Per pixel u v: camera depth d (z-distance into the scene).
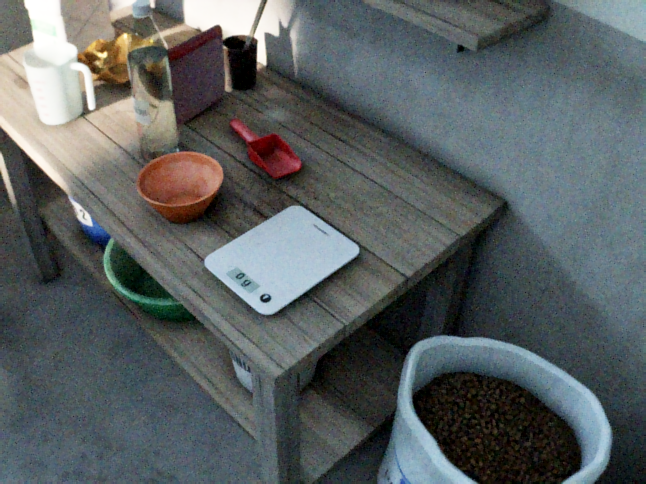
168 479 1.670
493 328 1.521
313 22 1.476
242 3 1.627
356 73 1.457
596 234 1.186
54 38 1.622
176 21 1.866
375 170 1.370
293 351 1.037
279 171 1.326
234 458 1.724
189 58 1.407
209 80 1.484
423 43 1.277
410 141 1.437
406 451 1.092
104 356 1.950
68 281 2.164
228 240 1.212
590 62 1.031
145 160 1.382
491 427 1.129
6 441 1.717
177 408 1.831
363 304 1.110
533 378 1.169
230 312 1.091
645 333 1.196
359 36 1.394
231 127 1.450
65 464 1.682
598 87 1.042
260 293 1.098
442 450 1.094
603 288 1.229
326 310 1.103
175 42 1.768
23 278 2.167
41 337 1.990
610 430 1.012
